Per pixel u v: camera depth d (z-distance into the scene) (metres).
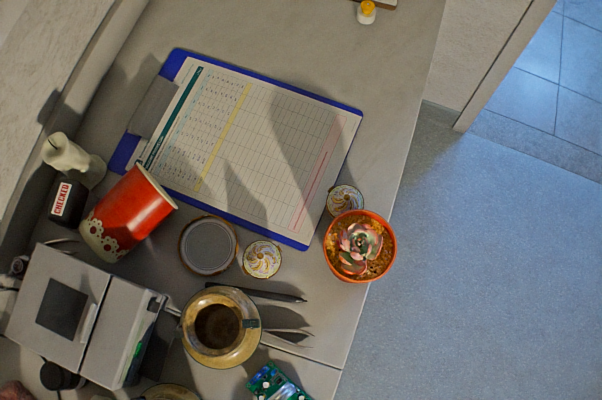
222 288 0.588
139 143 0.698
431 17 0.763
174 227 0.668
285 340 0.614
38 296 0.537
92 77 0.697
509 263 1.518
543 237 1.541
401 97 0.721
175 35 0.754
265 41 0.748
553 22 1.784
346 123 0.705
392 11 0.765
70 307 0.534
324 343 0.627
